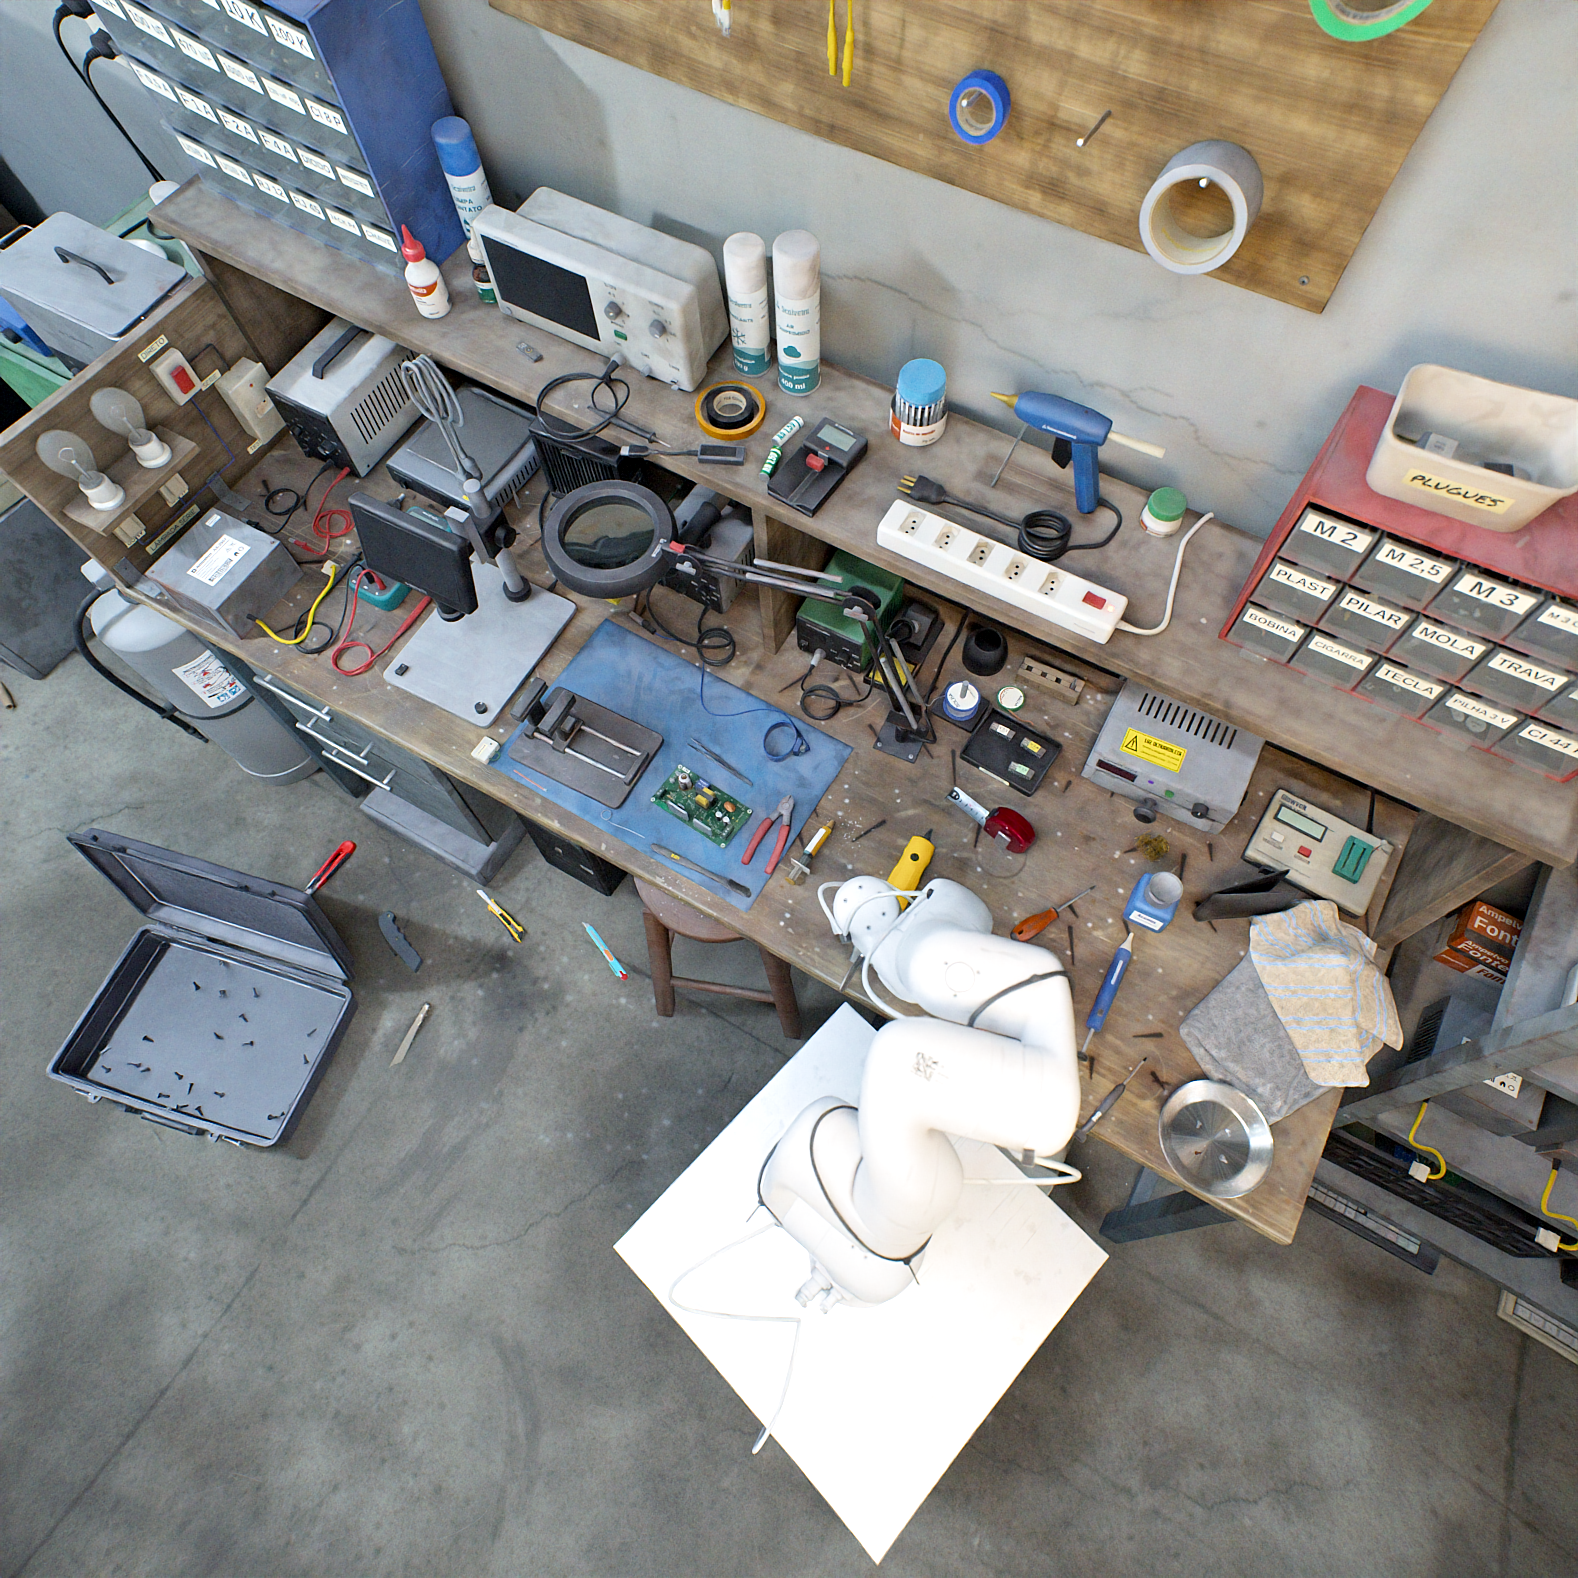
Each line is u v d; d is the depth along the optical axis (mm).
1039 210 1189
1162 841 1593
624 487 1546
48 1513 2011
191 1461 2022
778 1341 1296
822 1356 1289
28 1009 2377
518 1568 1938
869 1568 1927
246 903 2212
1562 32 903
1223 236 1087
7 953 2432
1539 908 1432
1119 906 1551
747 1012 2344
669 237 1384
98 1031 2327
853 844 1598
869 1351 1291
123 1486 2016
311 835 2542
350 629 1775
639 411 1442
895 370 1511
